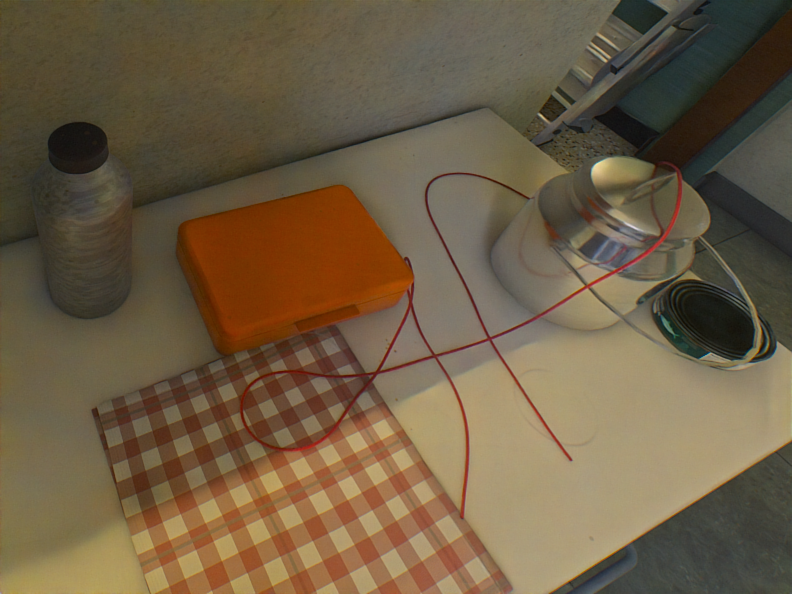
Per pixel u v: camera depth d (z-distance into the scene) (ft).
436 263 2.155
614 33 5.812
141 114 1.984
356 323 1.966
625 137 6.470
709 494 3.908
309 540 1.497
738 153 5.573
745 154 5.524
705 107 5.448
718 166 5.719
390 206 2.350
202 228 2.008
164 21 1.730
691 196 1.752
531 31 2.564
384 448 1.660
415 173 2.490
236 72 2.015
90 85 1.800
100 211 1.526
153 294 2.020
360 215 2.073
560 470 1.653
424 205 2.360
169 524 1.510
